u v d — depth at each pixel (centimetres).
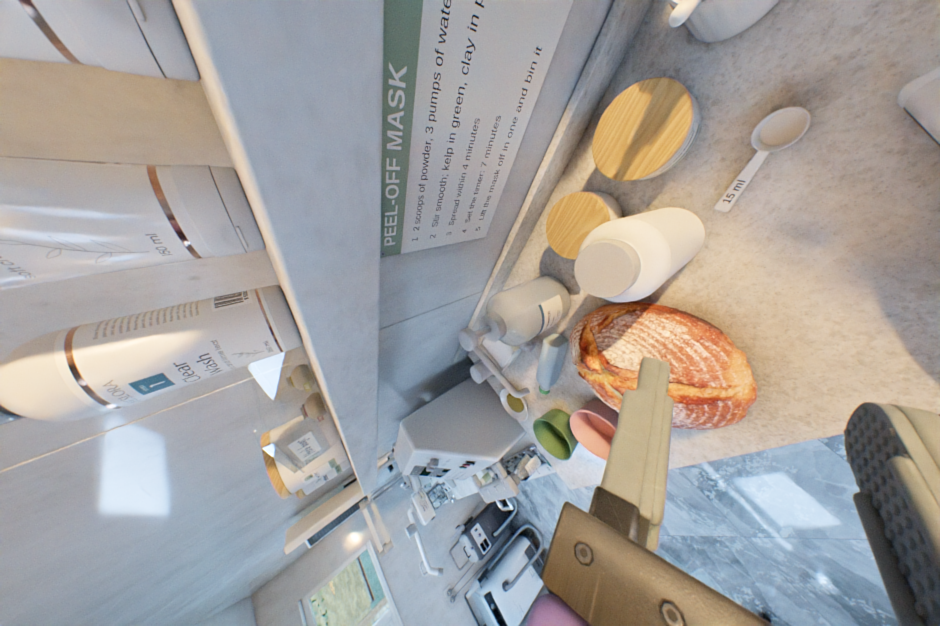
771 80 25.6
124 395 14.9
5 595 37.4
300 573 244.2
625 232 24.1
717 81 28.3
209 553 79.1
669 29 29.9
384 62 20.0
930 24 19.5
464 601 261.7
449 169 30.9
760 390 33.5
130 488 37.4
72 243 10.7
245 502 67.5
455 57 22.7
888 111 21.7
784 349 30.7
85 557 42.5
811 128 24.7
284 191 5.6
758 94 26.5
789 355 30.5
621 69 34.3
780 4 24.0
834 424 29.5
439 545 284.9
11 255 10.3
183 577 80.3
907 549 6.5
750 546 118.4
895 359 25.1
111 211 10.9
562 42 28.6
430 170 29.4
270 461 35.1
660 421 9.3
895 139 21.8
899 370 25.1
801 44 23.8
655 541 8.3
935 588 5.8
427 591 259.2
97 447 29.1
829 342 27.9
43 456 26.1
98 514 37.2
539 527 265.5
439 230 37.5
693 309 36.4
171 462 38.7
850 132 23.3
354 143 5.8
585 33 29.5
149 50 7.3
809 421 30.9
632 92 29.6
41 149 14.1
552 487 225.5
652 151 29.8
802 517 100.9
